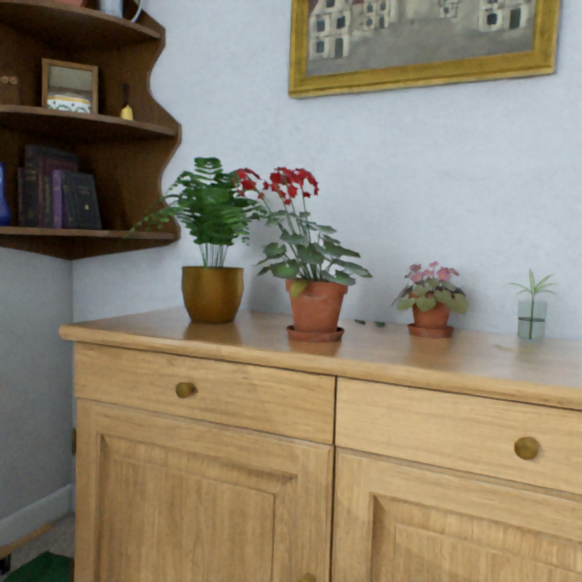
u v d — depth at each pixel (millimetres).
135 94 1617
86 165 1710
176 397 1053
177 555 1072
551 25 1133
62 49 1677
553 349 1043
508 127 1218
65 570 1488
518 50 1174
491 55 1190
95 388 1137
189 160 1573
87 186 1516
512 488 808
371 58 1306
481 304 1261
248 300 1517
